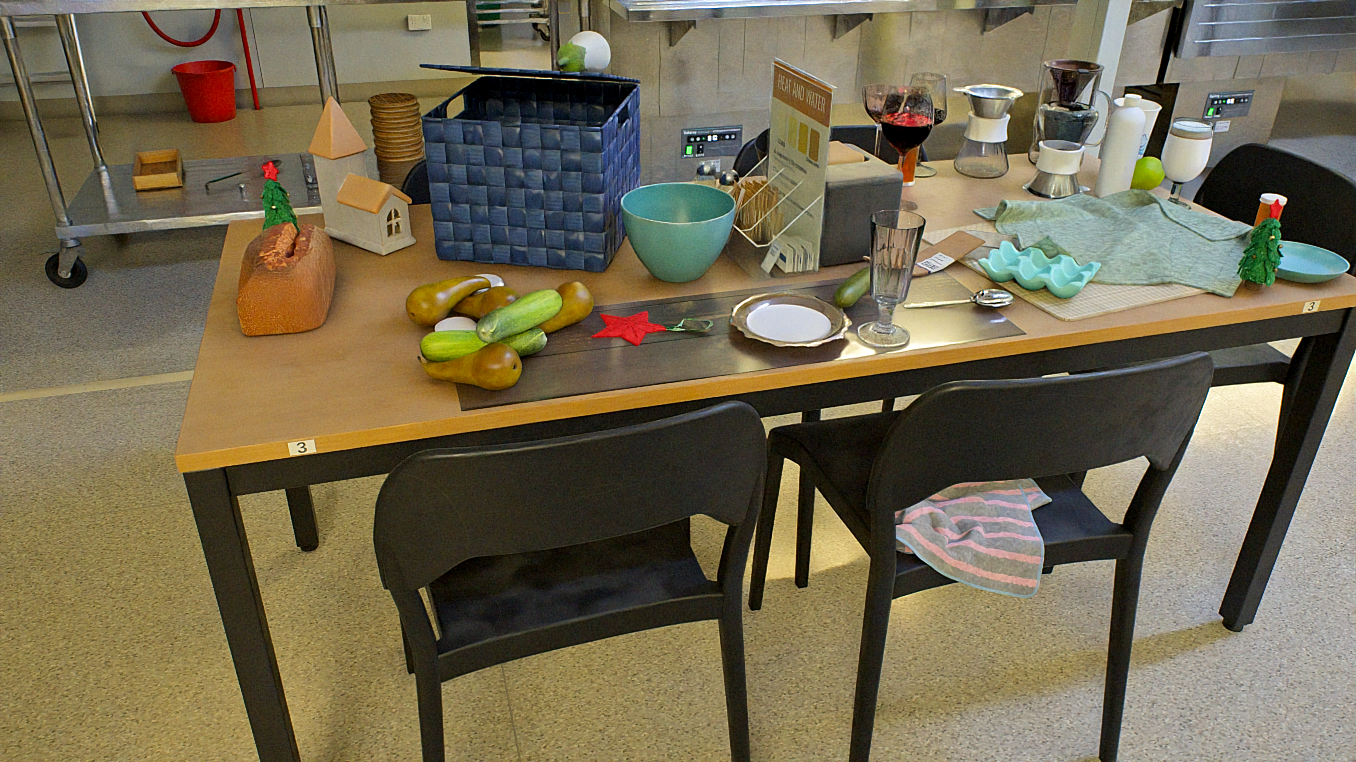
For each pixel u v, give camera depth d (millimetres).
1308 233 2037
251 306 1428
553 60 4000
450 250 1687
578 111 1834
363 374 1358
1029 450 1310
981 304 1548
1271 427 2668
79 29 4957
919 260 1712
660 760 1711
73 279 3316
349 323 1491
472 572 1438
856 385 1436
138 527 2243
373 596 2057
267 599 2045
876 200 1663
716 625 1996
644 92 3557
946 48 3800
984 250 1713
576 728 1769
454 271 1662
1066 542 1515
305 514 2129
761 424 1251
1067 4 3534
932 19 3730
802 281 1643
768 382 1379
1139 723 1794
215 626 1977
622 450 1143
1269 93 4348
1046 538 1518
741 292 1601
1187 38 3997
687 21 3292
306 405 1286
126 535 2218
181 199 3451
